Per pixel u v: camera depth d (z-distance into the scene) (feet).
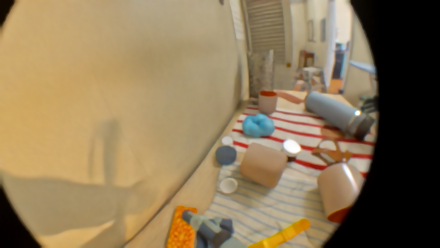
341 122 0.606
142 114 0.510
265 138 0.992
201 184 0.781
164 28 0.534
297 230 0.279
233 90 1.462
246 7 1.824
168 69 0.595
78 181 0.308
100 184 0.374
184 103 0.726
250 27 2.040
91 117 0.348
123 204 0.453
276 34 1.793
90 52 0.315
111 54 0.372
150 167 0.573
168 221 0.569
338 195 0.232
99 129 0.373
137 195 0.517
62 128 0.274
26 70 0.177
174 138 0.693
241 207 0.544
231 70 1.339
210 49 0.903
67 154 0.285
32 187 0.184
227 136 1.153
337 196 0.234
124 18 0.375
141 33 0.447
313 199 0.384
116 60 0.390
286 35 1.670
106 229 0.372
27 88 0.186
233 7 1.312
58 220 0.225
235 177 0.749
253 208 0.512
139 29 0.436
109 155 0.406
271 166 0.517
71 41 0.261
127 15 0.381
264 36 1.960
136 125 0.493
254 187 0.630
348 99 3.054
